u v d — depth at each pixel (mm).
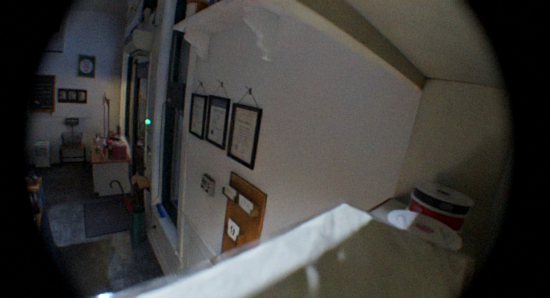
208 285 105
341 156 605
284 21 754
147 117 2396
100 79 4199
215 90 1149
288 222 768
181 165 1526
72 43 3645
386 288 118
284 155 774
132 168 3041
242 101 962
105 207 2979
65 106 3880
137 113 3057
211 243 1242
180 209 1579
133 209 2470
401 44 269
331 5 178
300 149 717
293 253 140
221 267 119
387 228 190
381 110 519
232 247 1038
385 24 220
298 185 728
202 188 1243
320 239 160
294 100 731
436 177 413
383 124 517
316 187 673
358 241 164
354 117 573
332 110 623
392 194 503
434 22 184
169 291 96
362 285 119
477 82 340
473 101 358
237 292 104
